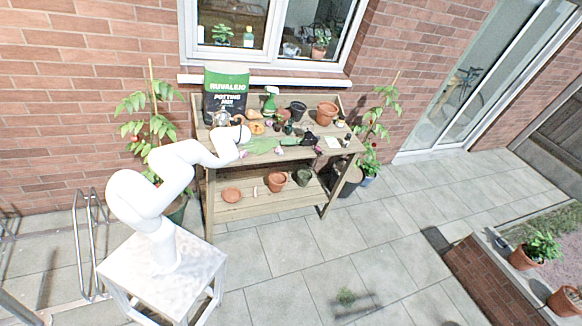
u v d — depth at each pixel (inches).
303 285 76.64
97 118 60.32
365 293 79.49
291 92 76.41
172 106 65.37
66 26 46.91
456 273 91.64
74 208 58.95
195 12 56.62
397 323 75.42
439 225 107.76
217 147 39.37
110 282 46.41
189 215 83.39
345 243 90.41
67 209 75.00
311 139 63.96
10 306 46.94
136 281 43.65
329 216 97.00
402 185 119.97
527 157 165.11
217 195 78.96
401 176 124.28
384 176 121.15
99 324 58.88
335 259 85.23
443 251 98.59
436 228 106.14
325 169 111.08
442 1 73.93
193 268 47.38
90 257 68.04
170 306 42.35
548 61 120.75
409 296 82.24
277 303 71.39
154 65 57.08
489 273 81.74
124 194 29.13
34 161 61.72
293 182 90.35
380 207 106.60
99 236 72.14
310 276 79.10
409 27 75.95
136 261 45.81
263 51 68.79
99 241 71.23
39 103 53.74
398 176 123.71
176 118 68.12
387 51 79.14
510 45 104.69
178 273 46.16
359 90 86.22
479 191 131.32
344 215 99.07
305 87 77.06
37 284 61.22
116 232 74.03
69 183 69.36
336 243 89.54
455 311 82.42
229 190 80.96
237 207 77.75
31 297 59.26
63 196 71.46
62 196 71.34
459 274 90.68
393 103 80.41
